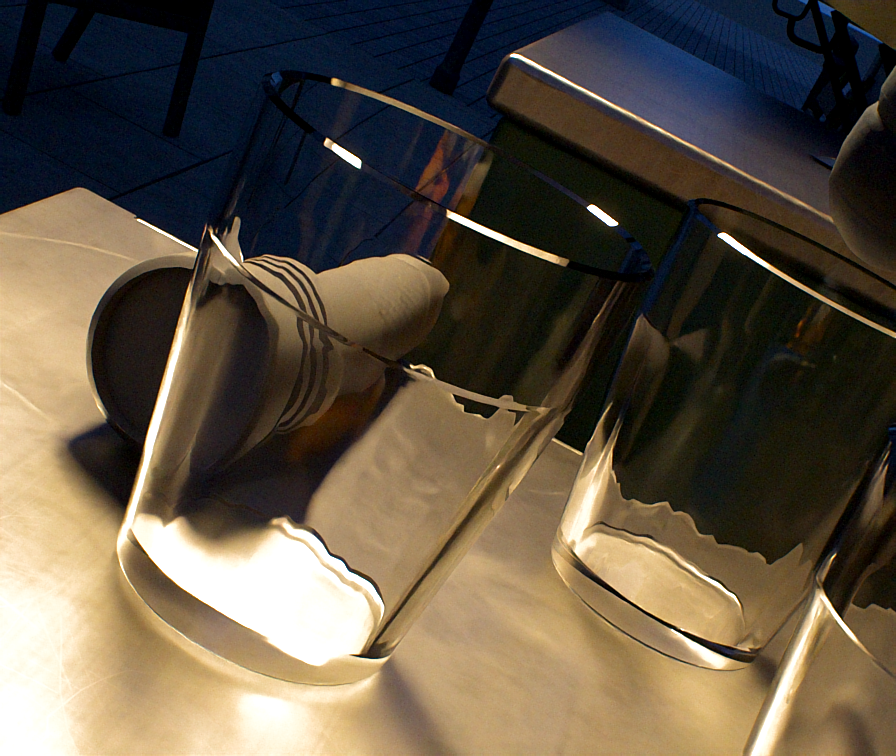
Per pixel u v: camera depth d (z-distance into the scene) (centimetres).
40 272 43.3
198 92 499.4
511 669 35.3
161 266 35.1
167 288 35.5
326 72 627.1
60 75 442.7
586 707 35.4
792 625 45.6
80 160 382.9
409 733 31.0
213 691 29.2
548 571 41.1
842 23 141.6
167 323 35.6
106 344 36.0
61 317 41.2
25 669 27.2
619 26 93.8
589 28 83.4
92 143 399.6
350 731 30.1
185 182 406.8
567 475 48.1
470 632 36.0
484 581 38.7
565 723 34.3
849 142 11.2
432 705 32.4
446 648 34.8
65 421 36.1
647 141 59.6
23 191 344.9
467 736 31.9
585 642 38.3
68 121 407.0
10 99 388.0
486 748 31.9
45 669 27.5
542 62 60.8
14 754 25.2
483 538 41.0
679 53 96.5
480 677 34.4
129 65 489.2
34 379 37.3
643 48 87.8
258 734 28.7
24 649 27.7
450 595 37.2
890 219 10.9
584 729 34.4
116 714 27.3
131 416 36.0
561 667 36.5
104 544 32.1
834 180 11.3
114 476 34.8
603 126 59.7
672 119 63.8
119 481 34.7
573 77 61.1
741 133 71.3
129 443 35.9
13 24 468.8
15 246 44.1
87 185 368.4
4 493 32.1
